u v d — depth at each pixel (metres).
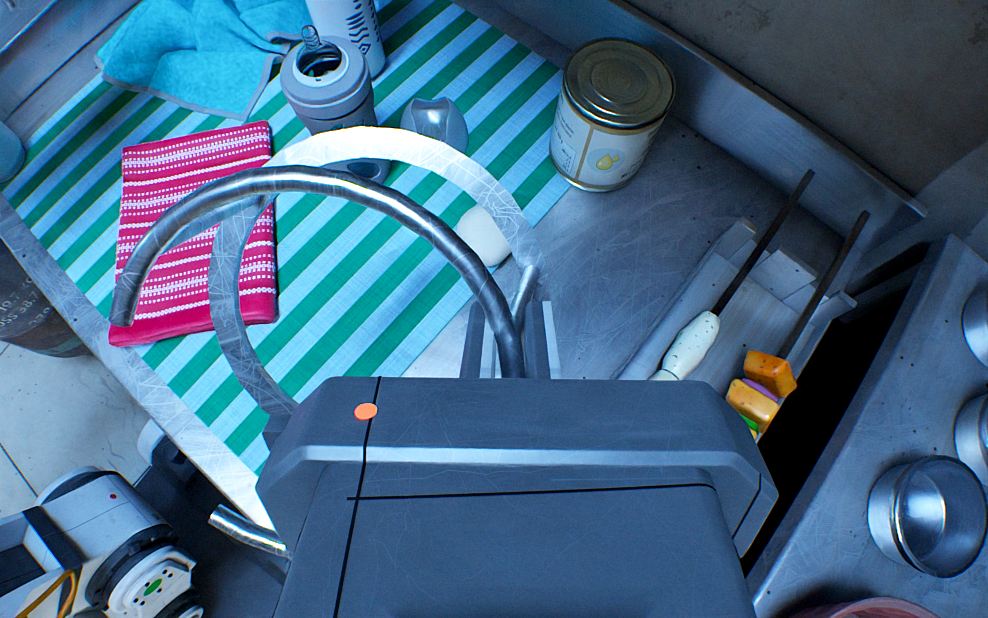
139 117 0.549
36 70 0.543
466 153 0.545
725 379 0.482
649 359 0.485
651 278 0.513
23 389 1.256
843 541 0.352
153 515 0.654
